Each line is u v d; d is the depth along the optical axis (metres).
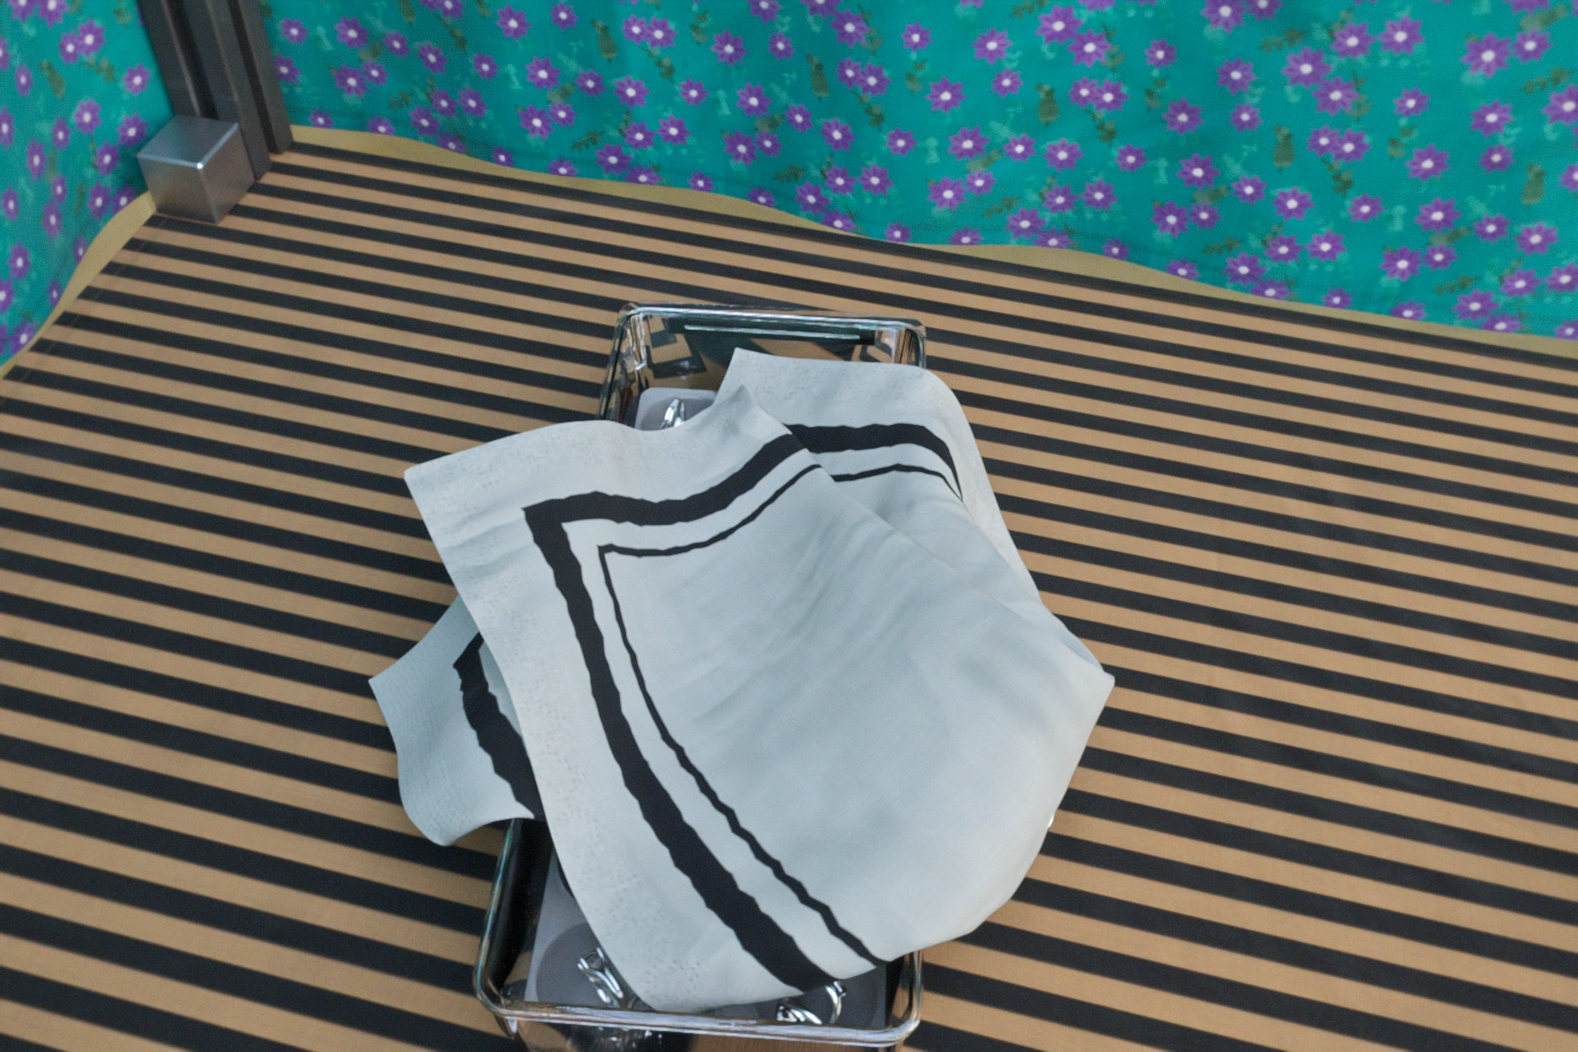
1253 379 0.688
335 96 0.797
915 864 0.436
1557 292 0.692
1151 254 0.736
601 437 0.564
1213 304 0.724
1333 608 0.596
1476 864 0.519
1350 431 0.665
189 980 0.483
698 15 0.705
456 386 0.676
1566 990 0.489
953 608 0.474
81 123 0.718
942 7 0.657
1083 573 0.607
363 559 0.606
